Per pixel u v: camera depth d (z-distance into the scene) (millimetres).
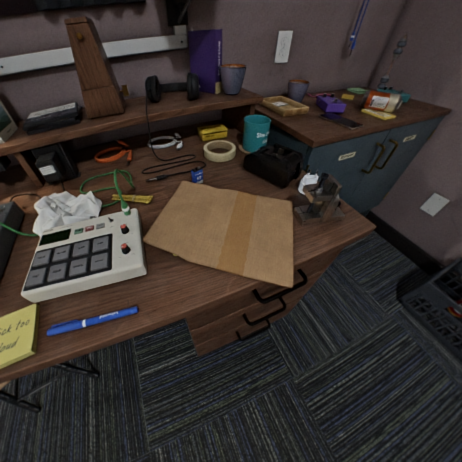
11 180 608
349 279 1026
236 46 707
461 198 814
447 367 709
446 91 768
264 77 823
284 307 523
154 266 357
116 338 276
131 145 725
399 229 1105
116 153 687
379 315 880
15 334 269
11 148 464
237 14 640
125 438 643
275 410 677
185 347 855
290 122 660
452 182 830
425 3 742
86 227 378
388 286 976
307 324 886
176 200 462
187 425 663
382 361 750
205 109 583
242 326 636
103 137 759
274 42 740
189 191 489
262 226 405
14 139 488
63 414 693
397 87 930
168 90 706
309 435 619
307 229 396
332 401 679
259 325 750
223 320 492
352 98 852
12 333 270
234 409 688
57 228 384
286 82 872
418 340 788
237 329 641
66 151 552
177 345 862
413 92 876
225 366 793
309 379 735
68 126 522
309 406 676
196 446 621
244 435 634
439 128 825
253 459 590
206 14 613
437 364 720
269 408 682
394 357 755
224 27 654
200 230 407
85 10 511
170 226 400
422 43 792
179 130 797
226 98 612
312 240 376
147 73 671
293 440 614
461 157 781
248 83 818
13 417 685
